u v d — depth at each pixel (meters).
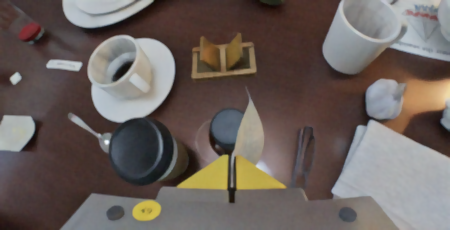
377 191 0.228
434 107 0.272
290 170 0.265
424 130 0.263
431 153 0.233
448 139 0.256
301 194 0.086
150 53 0.325
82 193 0.274
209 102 0.303
